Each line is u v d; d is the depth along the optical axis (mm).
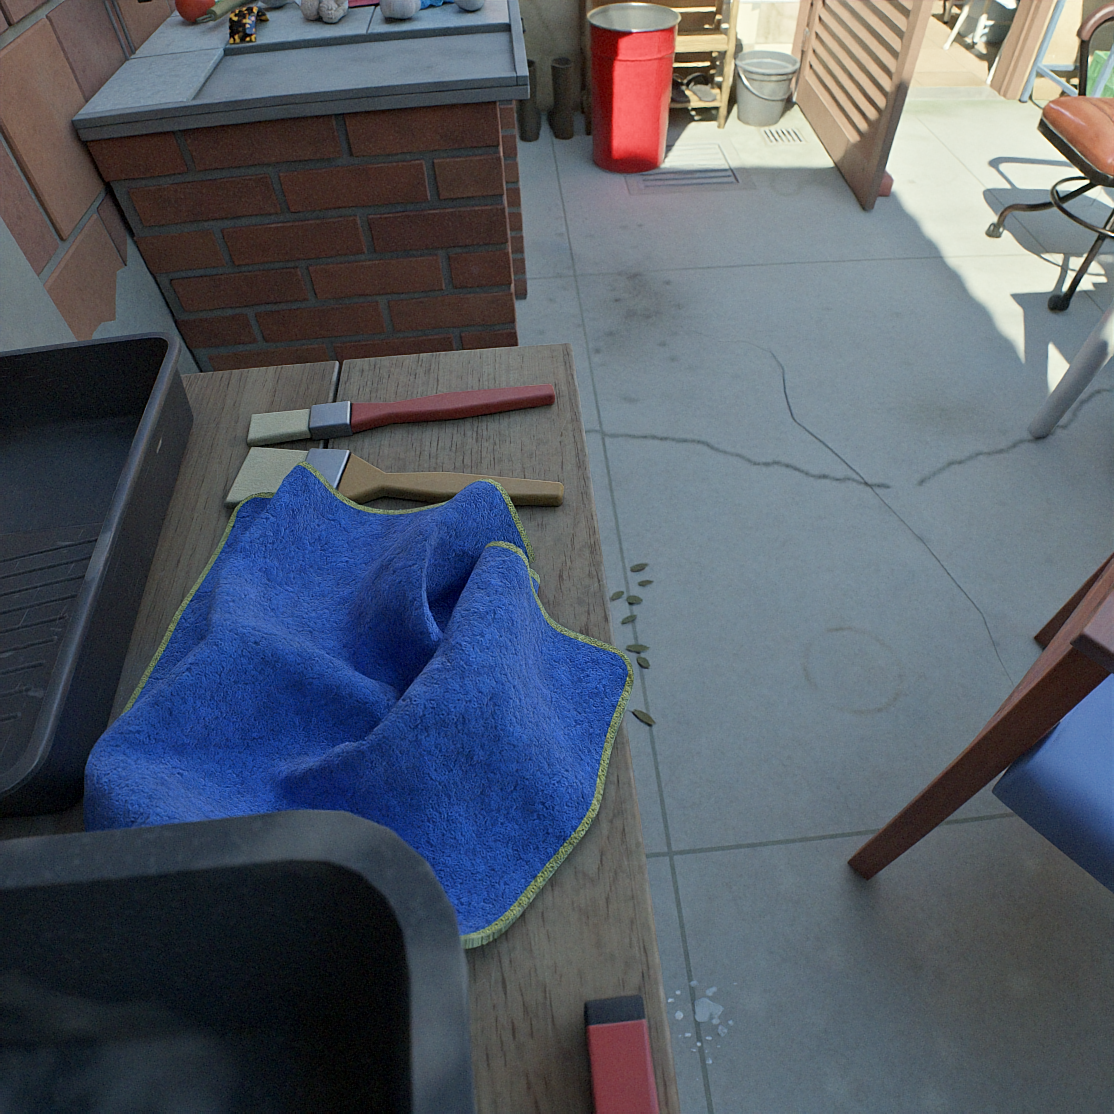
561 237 2313
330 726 369
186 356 1090
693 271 2169
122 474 411
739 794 1201
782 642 1376
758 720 1281
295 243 969
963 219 2345
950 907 1079
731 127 2820
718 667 1348
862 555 1498
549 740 351
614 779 360
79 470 503
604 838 342
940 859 1123
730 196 2460
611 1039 248
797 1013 1002
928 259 2193
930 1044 968
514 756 335
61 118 800
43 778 322
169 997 265
